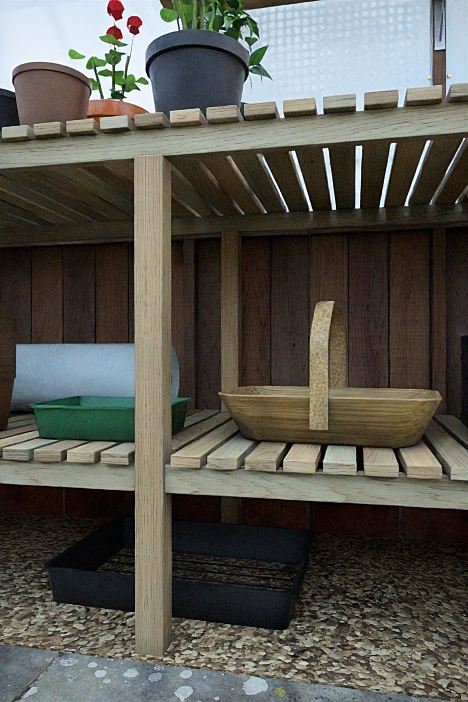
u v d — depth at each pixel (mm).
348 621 902
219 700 699
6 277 1560
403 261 1333
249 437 916
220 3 1168
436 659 792
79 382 1211
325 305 887
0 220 1391
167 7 1374
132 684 733
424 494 733
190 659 793
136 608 808
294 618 912
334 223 1284
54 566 991
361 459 1355
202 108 833
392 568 1119
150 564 803
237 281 1322
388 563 1145
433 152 912
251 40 1087
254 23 1161
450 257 1311
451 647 823
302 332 1385
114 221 1400
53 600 979
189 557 1179
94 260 1504
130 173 1020
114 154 825
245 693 714
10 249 1558
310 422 840
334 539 1289
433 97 716
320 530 1333
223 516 1331
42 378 1230
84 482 837
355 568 1119
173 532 1221
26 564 1142
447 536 1272
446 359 1313
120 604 938
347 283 1362
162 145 809
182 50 821
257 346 1409
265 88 1391
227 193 1198
